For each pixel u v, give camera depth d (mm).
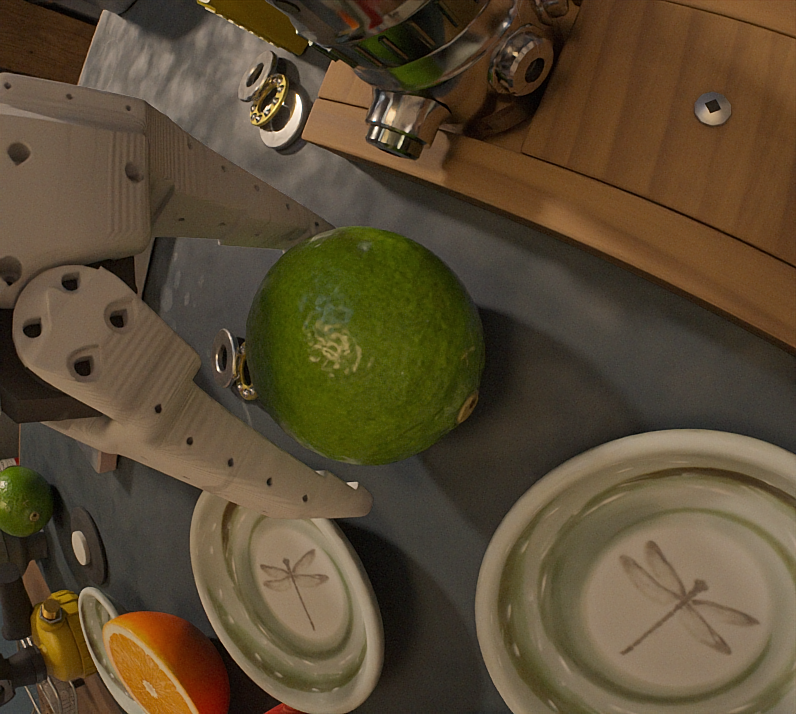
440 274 100
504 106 98
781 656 80
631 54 86
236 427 94
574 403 118
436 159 113
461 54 79
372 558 155
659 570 99
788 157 71
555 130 97
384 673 155
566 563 110
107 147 73
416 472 144
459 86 87
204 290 200
